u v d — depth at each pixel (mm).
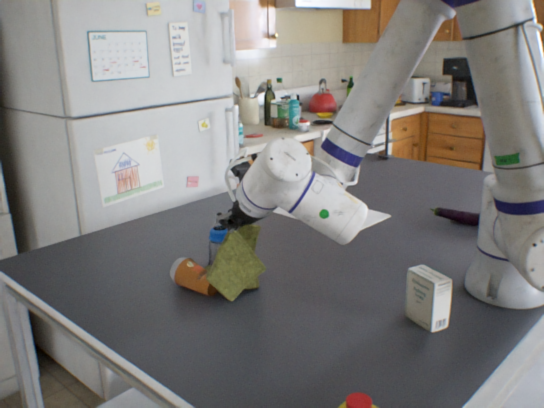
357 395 845
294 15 3717
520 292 1236
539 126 983
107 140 1956
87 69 1847
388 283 1391
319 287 1379
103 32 1860
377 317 1229
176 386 1005
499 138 1020
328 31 4020
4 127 2269
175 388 1000
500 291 1250
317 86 3930
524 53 947
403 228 1768
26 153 2172
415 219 1847
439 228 1759
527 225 1040
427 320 1163
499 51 952
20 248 2468
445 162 4019
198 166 2296
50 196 2108
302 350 1110
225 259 1340
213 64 2251
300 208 1080
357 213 1086
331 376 1024
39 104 1989
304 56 3873
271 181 1045
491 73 976
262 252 1606
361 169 2517
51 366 2524
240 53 3419
